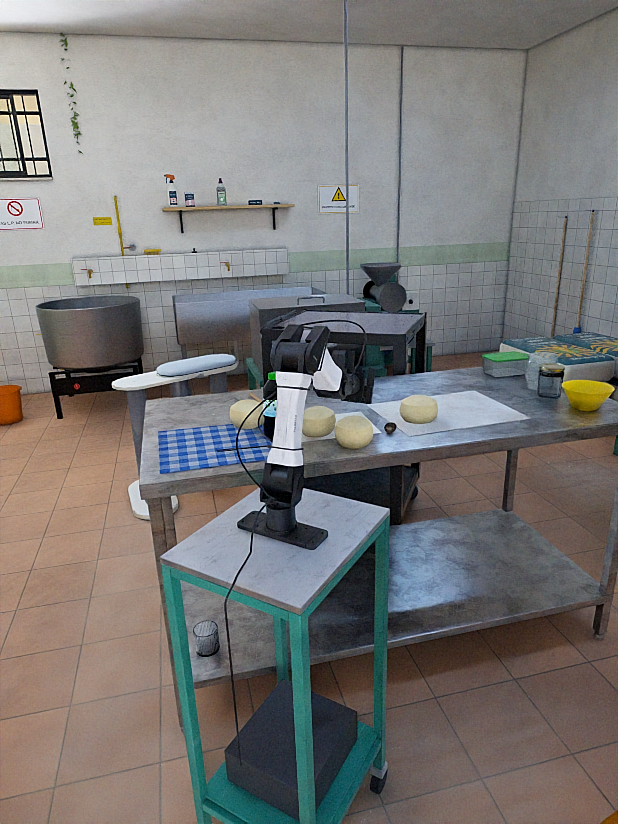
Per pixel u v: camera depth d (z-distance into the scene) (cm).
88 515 316.1
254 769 133.4
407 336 241.6
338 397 141.0
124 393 537.9
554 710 183.9
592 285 502.8
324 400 207.3
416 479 305.8
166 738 178.5
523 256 595.2
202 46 488.5
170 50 483.8
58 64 468.2
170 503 223.3
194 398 214.6
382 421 184.5
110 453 399.7
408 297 533.8
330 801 135.2
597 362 401.8
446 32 492.0
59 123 481.7
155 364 565.9
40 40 460.2
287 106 519.6
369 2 415.9
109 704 191.8
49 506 327.6
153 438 176.6
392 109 542.3
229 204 534.9
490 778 162.6
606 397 183.3
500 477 344.5
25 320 524.3
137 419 322.9
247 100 510.2
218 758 171.4
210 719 184.8
